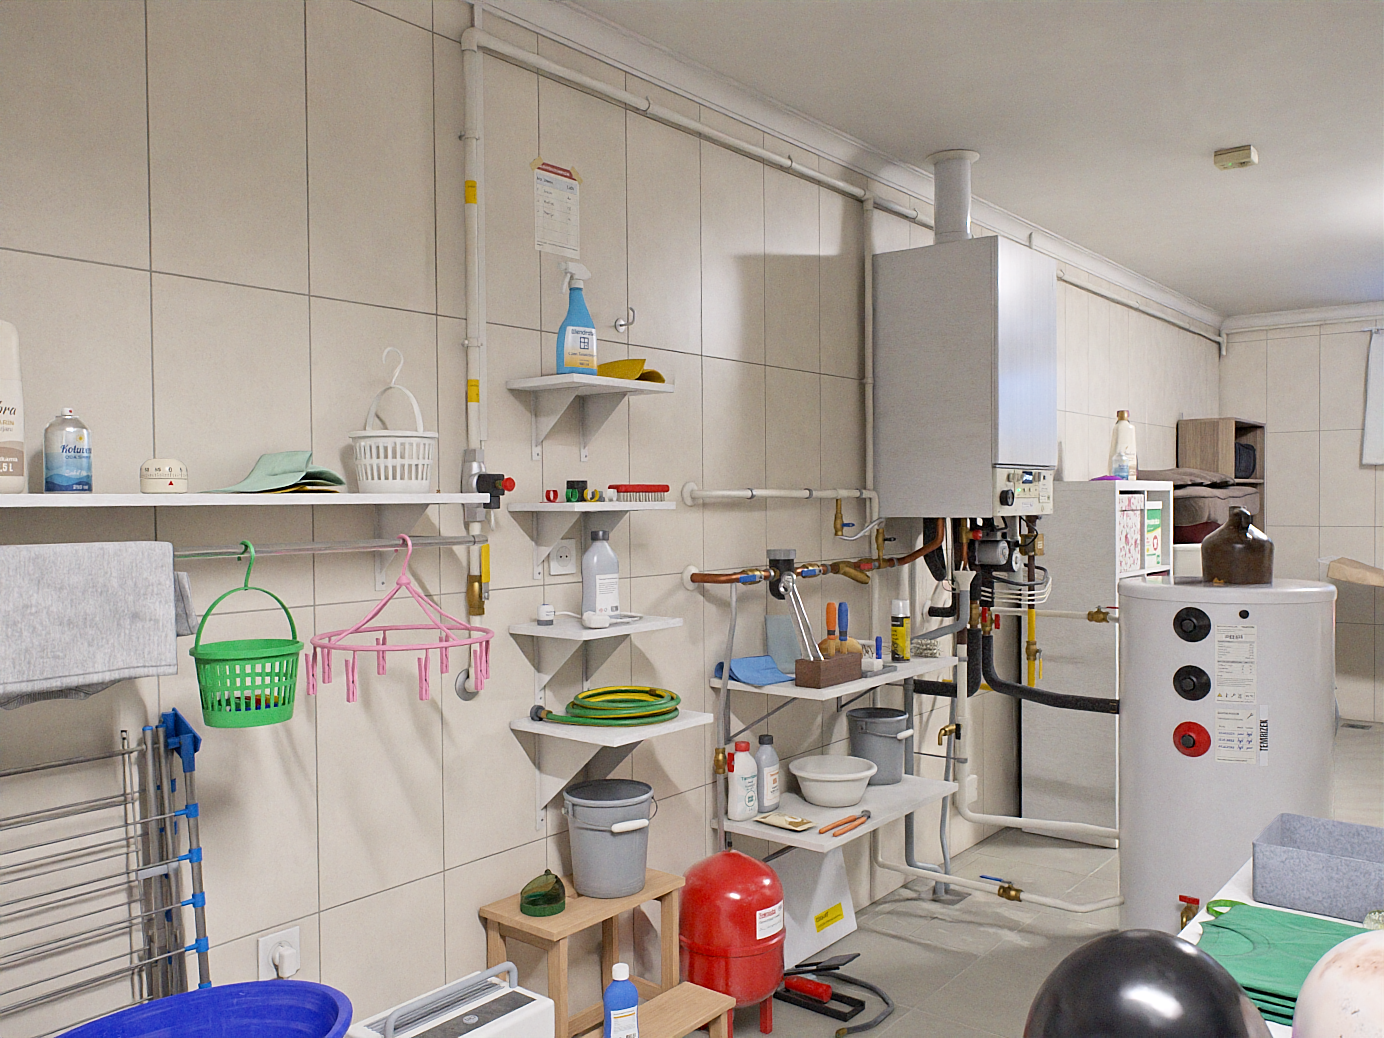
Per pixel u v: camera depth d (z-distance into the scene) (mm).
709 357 3134
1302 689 3091
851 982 3224
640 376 2698
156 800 1880
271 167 2094
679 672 3040
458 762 2450
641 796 2543
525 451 2597
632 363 2659
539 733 2503
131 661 1622
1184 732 3135
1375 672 6862
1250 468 6844
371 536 2271
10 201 1750
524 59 2535
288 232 2122
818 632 3584
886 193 3907
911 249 3684
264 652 1710
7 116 1746
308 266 2157
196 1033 1773
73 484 1710
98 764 1859
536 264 2619
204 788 2002
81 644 1566
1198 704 3139
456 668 2444
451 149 2422
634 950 2906
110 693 1873
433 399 2390
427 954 2388
